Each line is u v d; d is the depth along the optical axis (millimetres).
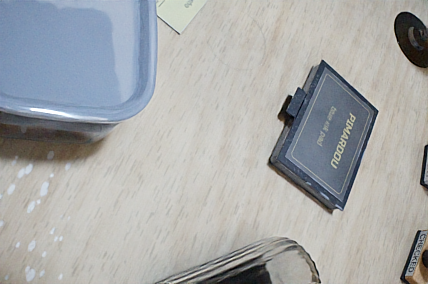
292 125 393
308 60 440
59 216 305
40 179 304
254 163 385
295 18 446
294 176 390
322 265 394
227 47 400
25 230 292
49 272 293
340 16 477
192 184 355
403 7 538
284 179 396
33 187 301
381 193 446
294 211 393
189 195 352
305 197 402
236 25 410
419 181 477
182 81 372
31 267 288
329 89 422
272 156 390
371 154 451
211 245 351
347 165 411
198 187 357
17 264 285
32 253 291
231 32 406
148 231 331
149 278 323
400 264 438
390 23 516
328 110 416
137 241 326
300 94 406
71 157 318
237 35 408
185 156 358
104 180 325
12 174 296
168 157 351
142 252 325
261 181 384
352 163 415
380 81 483
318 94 414
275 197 387
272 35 427
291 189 397
